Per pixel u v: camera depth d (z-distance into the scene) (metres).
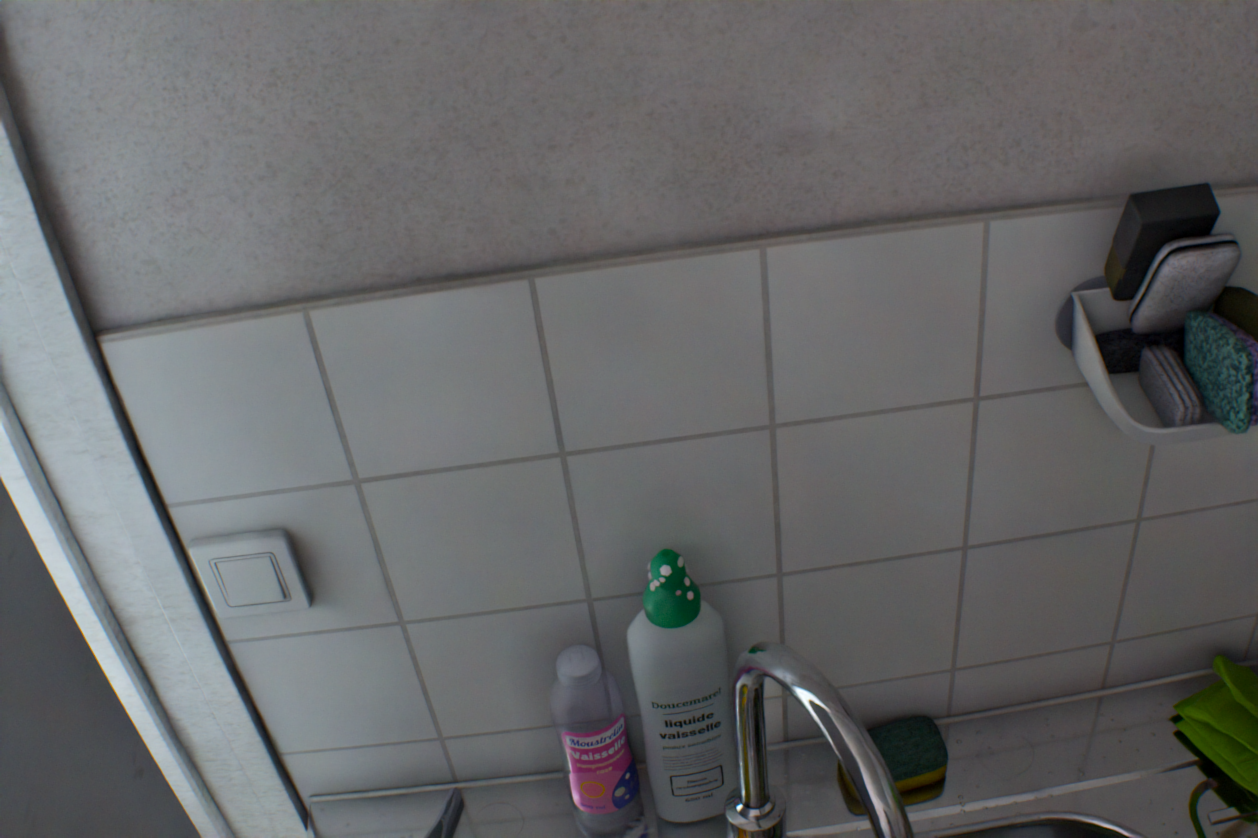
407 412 0.924
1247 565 1.097
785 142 0.824
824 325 0.905
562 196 0.837
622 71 0.786
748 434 0.960
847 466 0.986
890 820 0.763
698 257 0.864
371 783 1.185
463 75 0.780
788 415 0.951
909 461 0.988
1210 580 1.104
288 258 0.848
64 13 0.727
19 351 0.855
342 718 1.124
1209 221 0.794
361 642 1.066
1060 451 0.993
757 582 1.055
